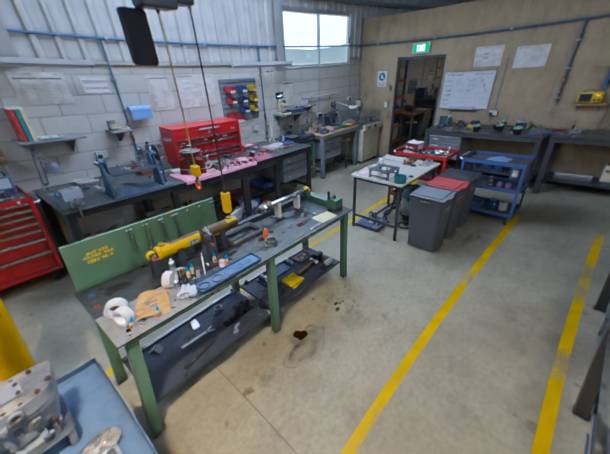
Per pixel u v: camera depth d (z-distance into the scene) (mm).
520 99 5779
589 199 5242
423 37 6438
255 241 2738
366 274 3617
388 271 3659
